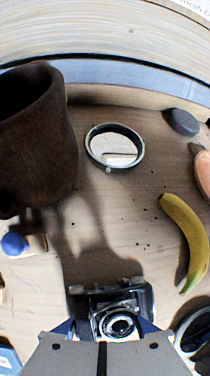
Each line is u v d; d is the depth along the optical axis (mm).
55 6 108
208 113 364
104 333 116
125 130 305
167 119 366
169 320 176
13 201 145
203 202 275
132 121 336
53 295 177
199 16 101
